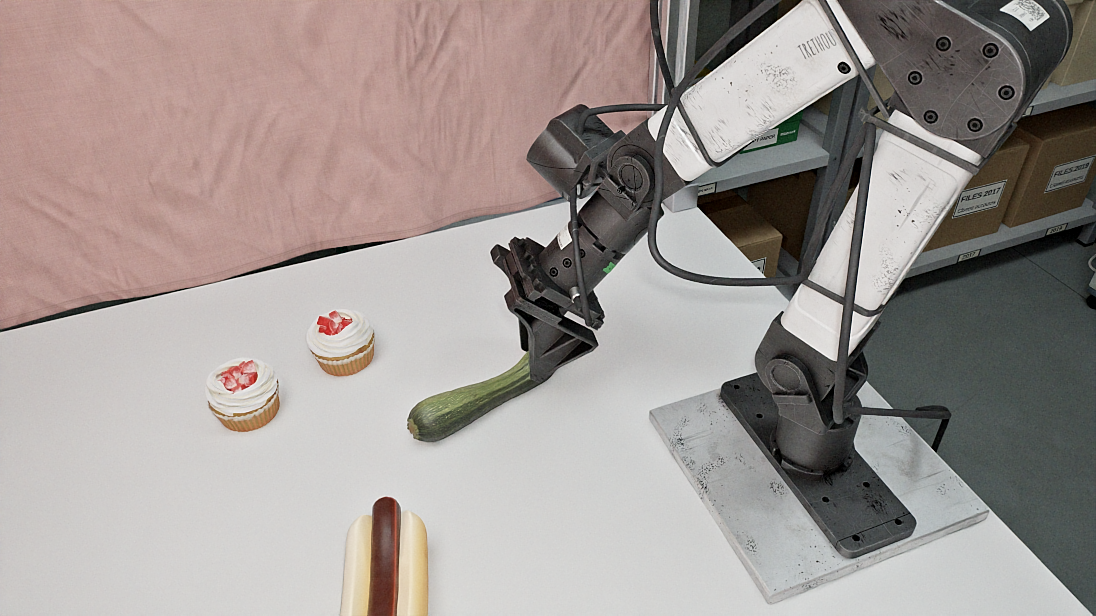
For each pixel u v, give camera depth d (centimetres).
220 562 66.5
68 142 81.6
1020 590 62.7
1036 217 228.8
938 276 230.7
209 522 69.6
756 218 200.1
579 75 98.4
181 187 87.7
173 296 93.8
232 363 78.2
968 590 62.8
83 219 86.9
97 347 87.4
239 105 85.7
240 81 84.4
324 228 98.5
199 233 91.5
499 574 65.0
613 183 64.1
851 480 68.3
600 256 70.4
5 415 79.9
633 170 62.8
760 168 174.4
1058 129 214.3
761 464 71.2
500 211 105.1
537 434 76.3
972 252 220.1
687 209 104.9
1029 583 63.1
